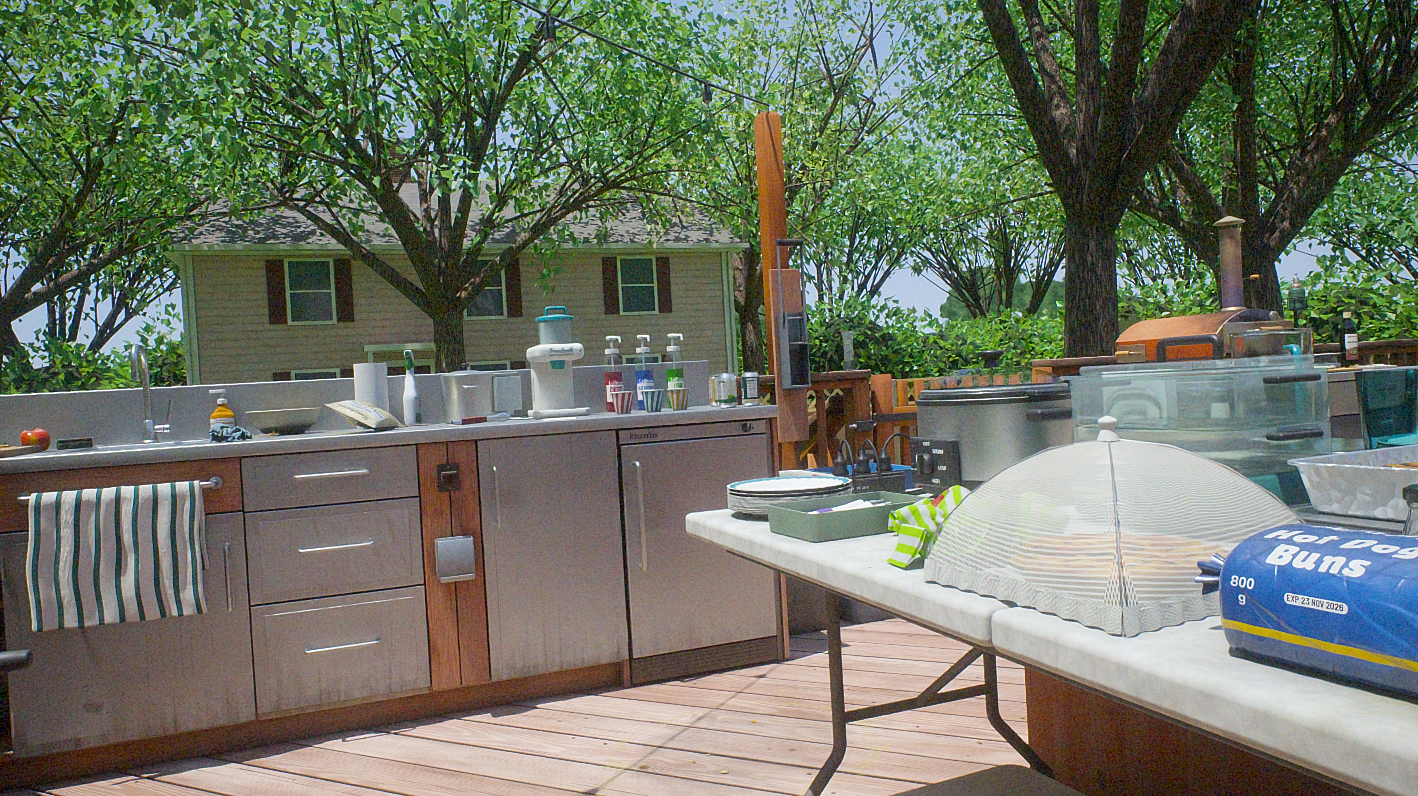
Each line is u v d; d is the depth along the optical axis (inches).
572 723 110.45
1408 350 215.25
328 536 109.06
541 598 117.64
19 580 98.52
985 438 65.02
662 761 97.75
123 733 101.77
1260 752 29.47
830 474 146.27
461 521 114.42
